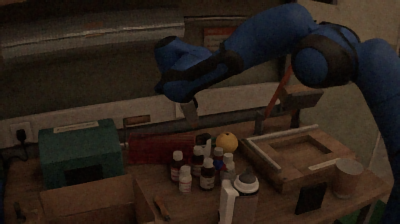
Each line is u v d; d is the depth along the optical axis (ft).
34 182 3.571
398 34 5.925
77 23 3.098
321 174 3.614
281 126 4.950
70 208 2.698
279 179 3.470
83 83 4.082
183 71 2.637
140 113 4.396
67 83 3.999
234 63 2.333
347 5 5.082
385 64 1.662
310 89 3.846
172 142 4.242
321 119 6.004
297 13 1.993
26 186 3.492
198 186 3.610
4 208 3.115
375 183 3.574
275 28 2.079
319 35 1.812
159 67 3.081
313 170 3.581
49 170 3.097
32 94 3.875
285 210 3.228
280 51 2.190
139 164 3.986
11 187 3.453
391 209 2.009
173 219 3.128
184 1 4.092
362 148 7.026
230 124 5.228
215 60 2.387
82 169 3.227
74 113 4.046
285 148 4.237
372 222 5.443
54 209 2.640
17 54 2.963
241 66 2.350
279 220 3.096
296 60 1.888
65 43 3.105
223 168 3.165
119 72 4.203
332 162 3.723
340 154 3.889
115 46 3.376
